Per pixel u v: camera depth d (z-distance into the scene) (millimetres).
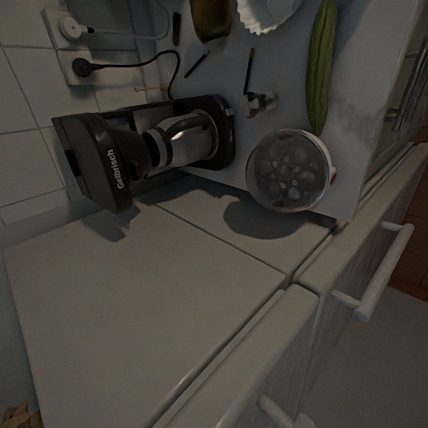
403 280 1283
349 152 412
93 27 567
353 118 388
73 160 513
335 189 456
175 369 288
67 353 318
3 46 481
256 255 459
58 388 282
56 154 595
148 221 607
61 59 523
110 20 586
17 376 719
